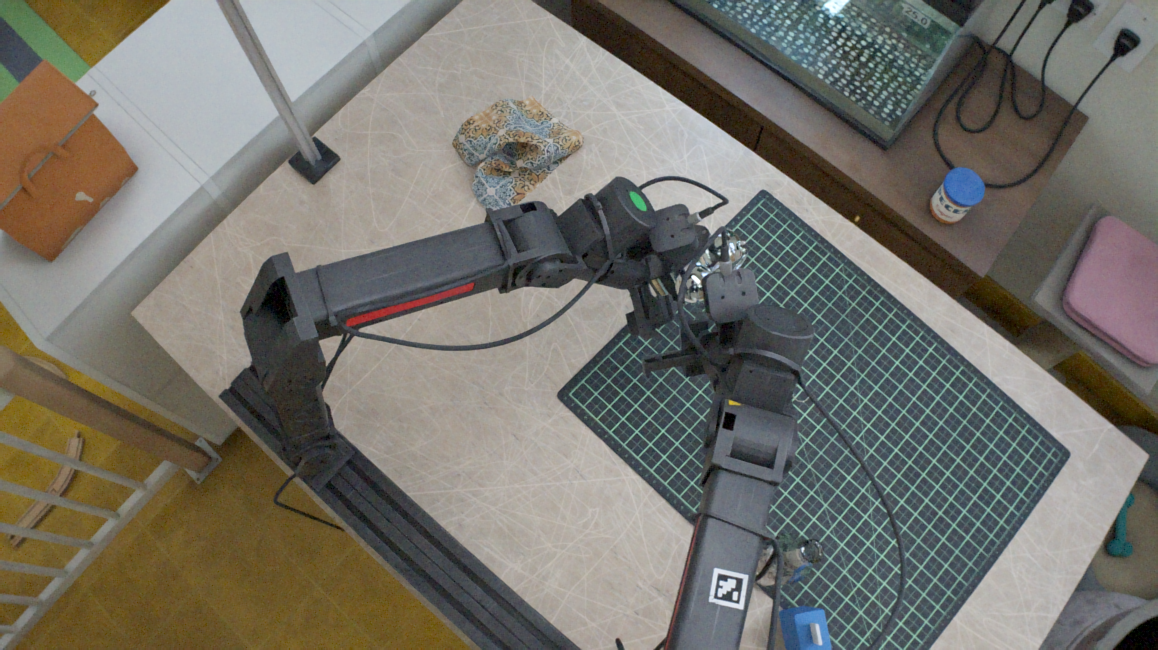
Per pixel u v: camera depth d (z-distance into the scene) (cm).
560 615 107.1
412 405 116.4
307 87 133.0
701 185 85.2
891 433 114.4
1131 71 123.2
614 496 112.2
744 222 125.1
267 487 186.6
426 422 115.6
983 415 115.0
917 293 121.5
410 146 130.1
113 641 174.7
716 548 64.1
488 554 109.7
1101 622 126.1
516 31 137.4
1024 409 115.5
